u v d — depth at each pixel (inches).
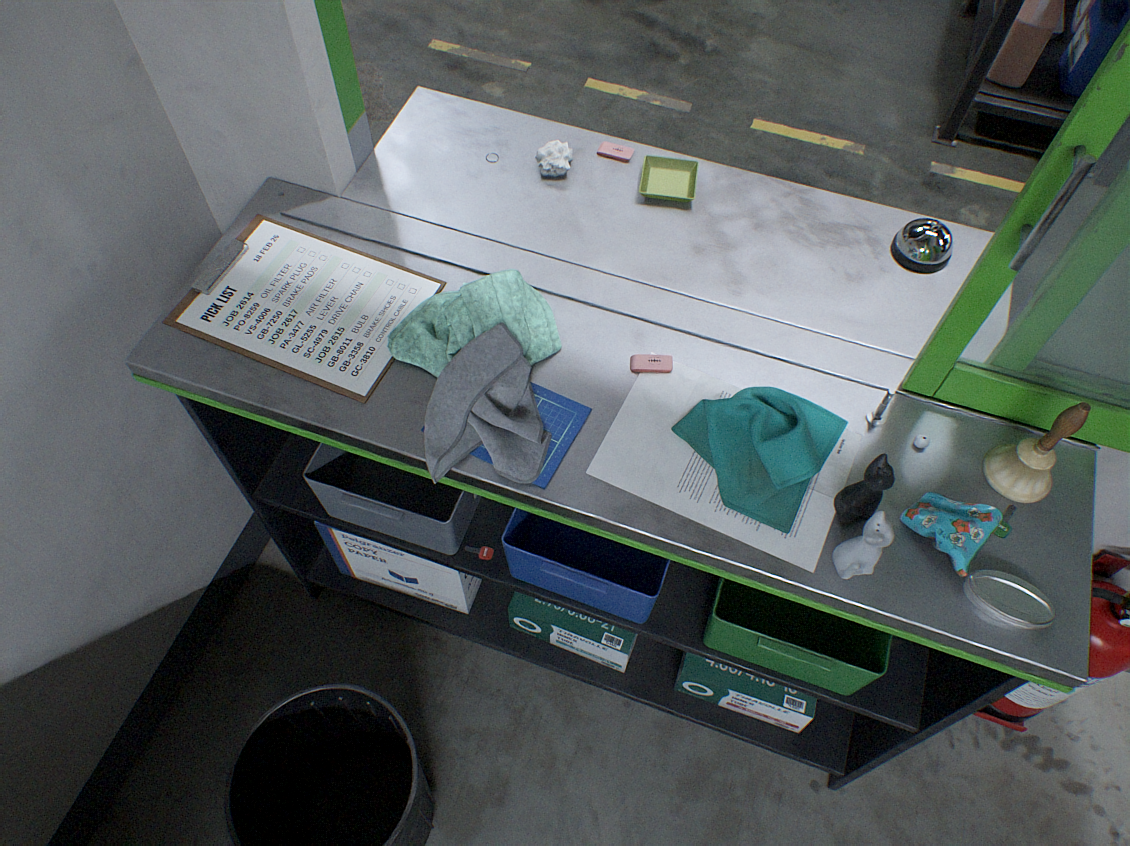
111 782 67.87
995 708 62.60
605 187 52.83
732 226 51.31
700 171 53.72
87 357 51.23
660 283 48.88
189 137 52.50
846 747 67.67
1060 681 38.34
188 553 68.28
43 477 50.81
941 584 39.70
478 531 59.55
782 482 42.09
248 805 56.19
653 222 51.36
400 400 44.40
